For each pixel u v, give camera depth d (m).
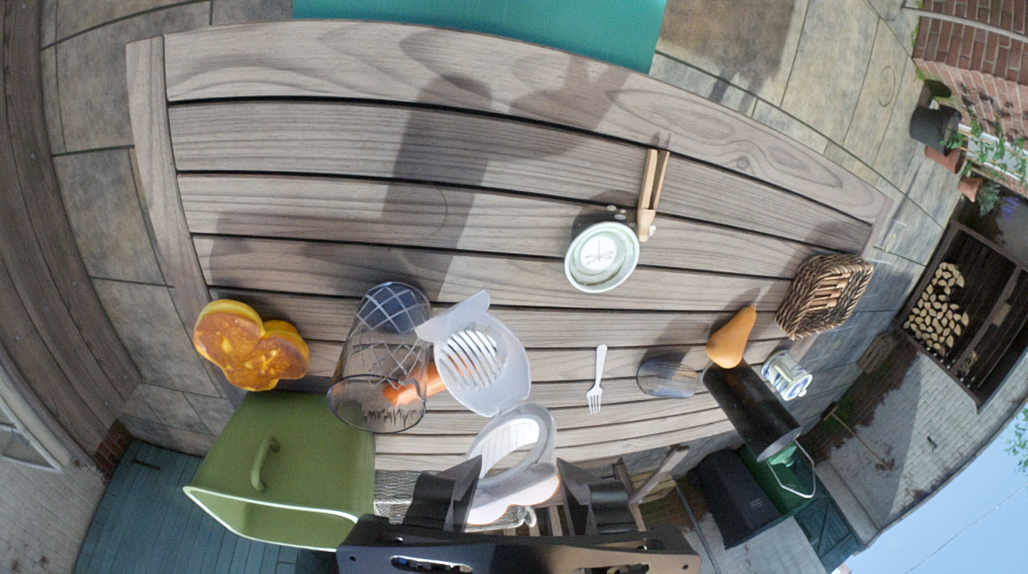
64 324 0.651
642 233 0.371
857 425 3.059
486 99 0.284
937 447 1.912
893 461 2.422
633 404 0.607
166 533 1.033
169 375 1.190
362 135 0.278
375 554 0.094
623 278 0.399
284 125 0.254
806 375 0.558
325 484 0.319
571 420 0.593
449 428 0.539
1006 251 1.272
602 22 0.317
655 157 0.329
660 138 0.334
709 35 0.892
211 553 1.097
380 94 0.262
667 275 0.441
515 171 0.327
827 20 0.873
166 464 1.387
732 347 0.486
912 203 1.599
